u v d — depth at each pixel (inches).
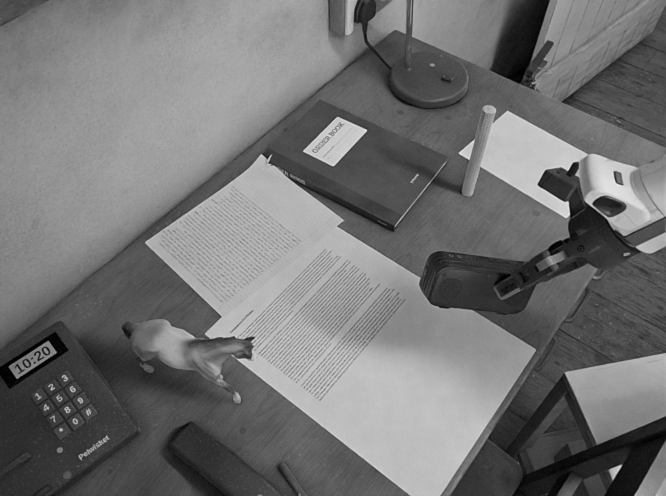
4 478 30.58
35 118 30.72
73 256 38.05
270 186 43.83
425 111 48.41
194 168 43.22
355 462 32.13
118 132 35.68
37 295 37.31
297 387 34.67
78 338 36.73
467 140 46.40
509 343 36.14
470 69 51.47
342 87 50.29
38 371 32.88
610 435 39.32
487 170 44.50
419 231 41.24
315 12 45.12
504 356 35.64
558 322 36.95
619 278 73.60
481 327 36.80
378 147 45.08
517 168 44.58
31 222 33.98
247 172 44.51
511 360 35.49
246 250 40.45
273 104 46.97
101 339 36.67
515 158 45.18
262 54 42.68
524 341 36.22
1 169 30.67
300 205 42.72
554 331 36.62
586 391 41.12
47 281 37.37
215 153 44.29
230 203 42.92
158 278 39.24
